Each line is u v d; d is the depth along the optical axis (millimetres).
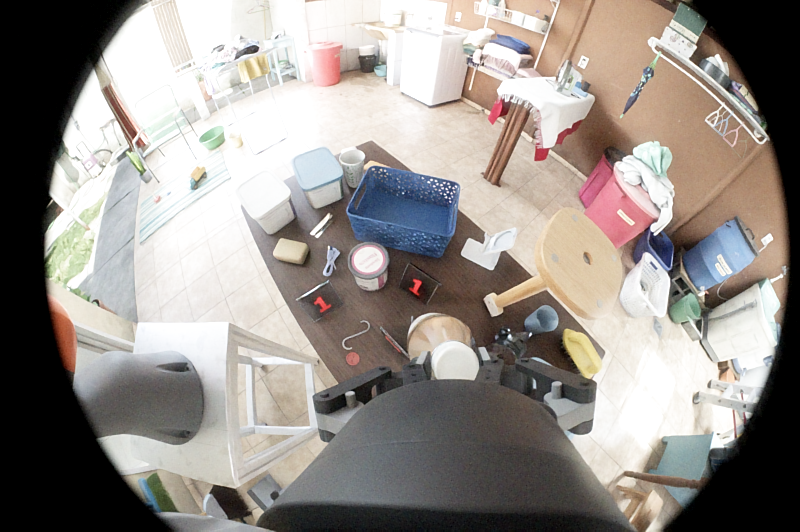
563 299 258
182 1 1266
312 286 564
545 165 2307
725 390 795
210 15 1789
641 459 838
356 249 530
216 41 2216
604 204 1390
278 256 567
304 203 700
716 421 848
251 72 1347
